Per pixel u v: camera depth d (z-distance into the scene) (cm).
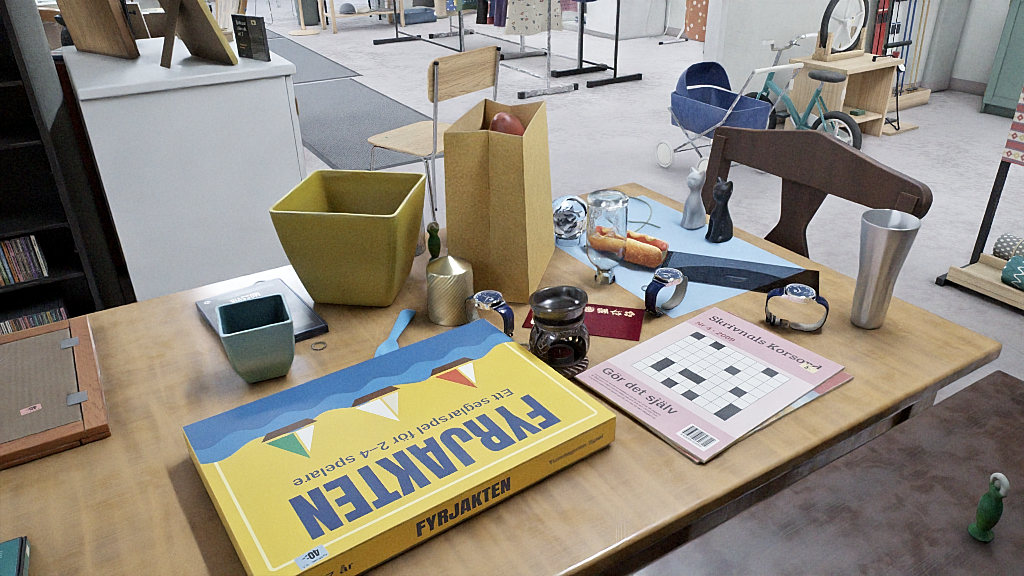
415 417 81.7
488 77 290.3
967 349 100.3
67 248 216.1
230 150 215.0
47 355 98.7
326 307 113.3
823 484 79.1
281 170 225.3
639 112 508.3
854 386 93.1
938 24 520.6
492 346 94.5
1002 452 83.2
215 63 216.1
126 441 85.5
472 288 108.0
